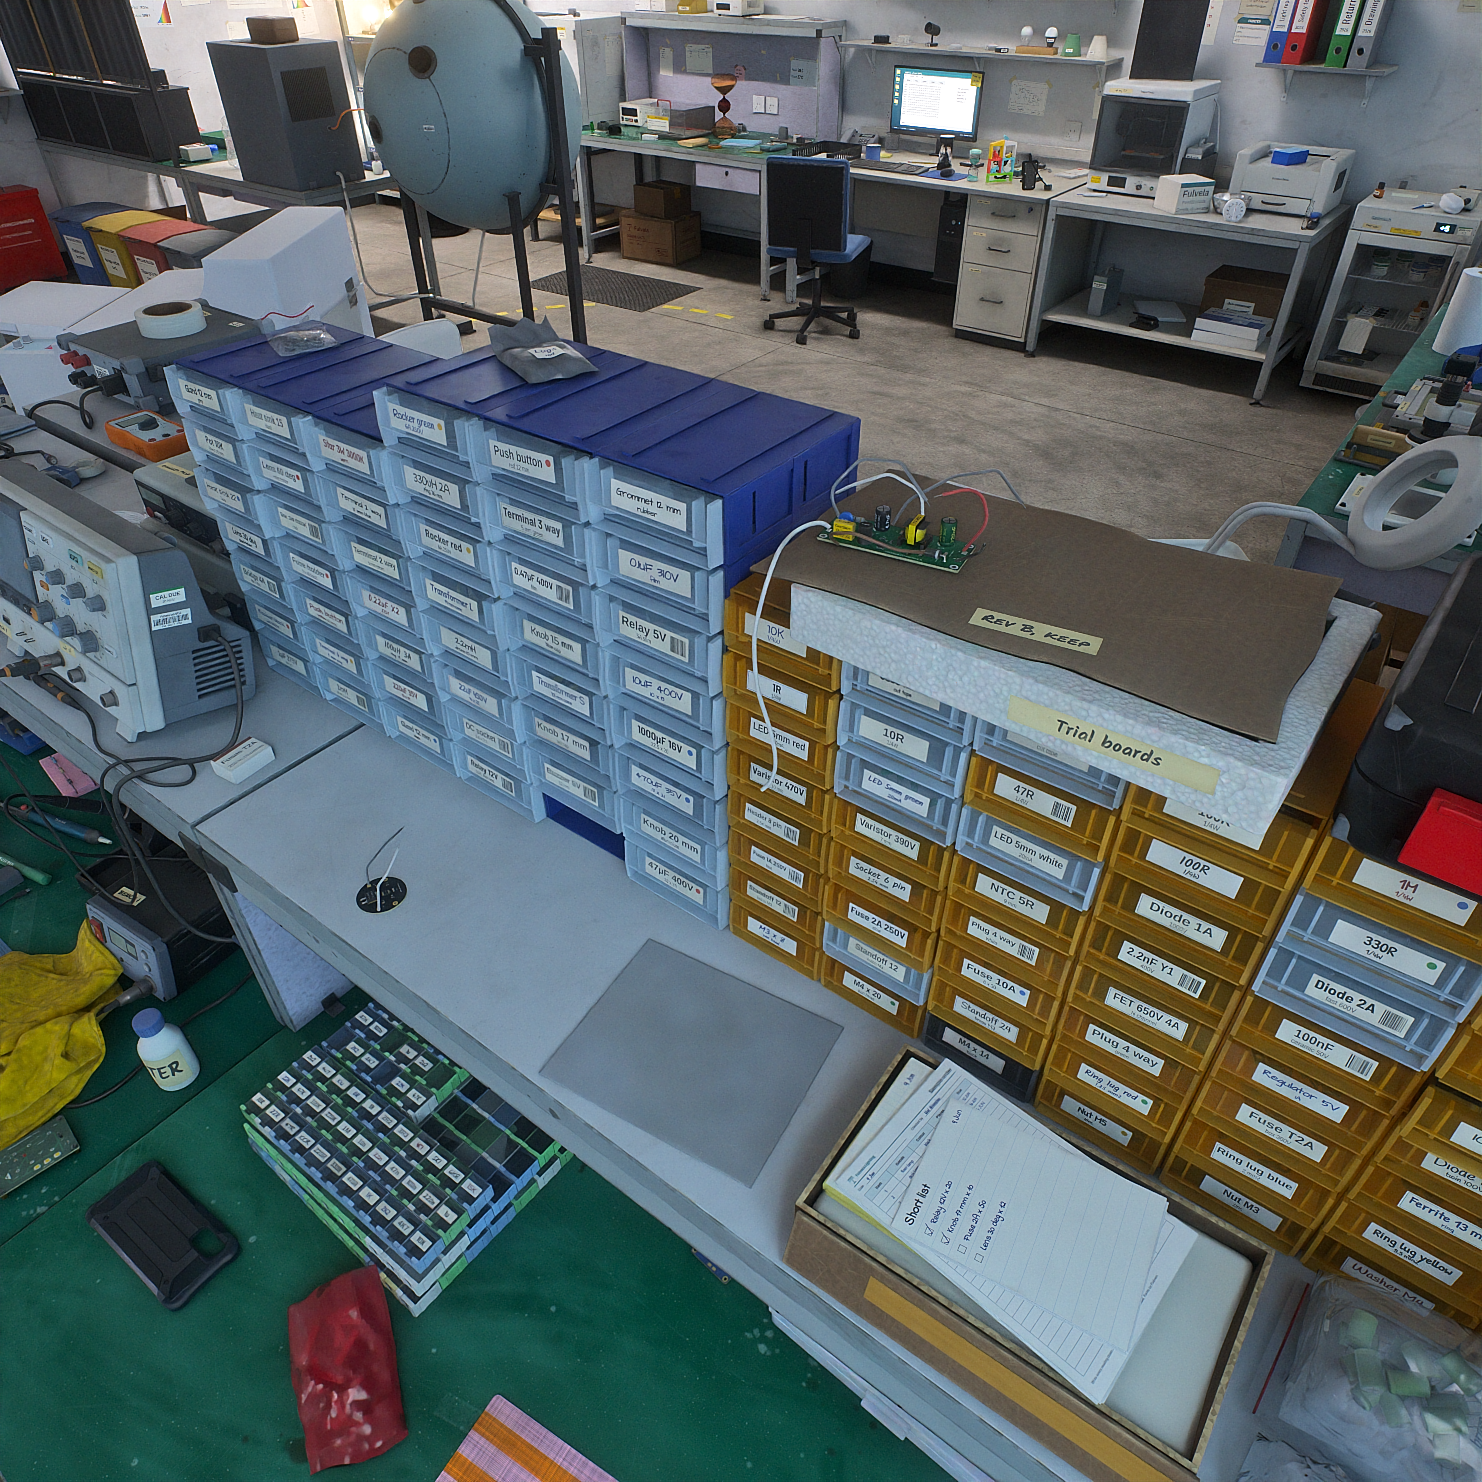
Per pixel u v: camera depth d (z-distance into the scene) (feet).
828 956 2.916
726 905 2.940
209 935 4.015
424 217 18.542
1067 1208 2.164
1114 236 18.285
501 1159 3.433
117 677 3.484
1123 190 16.422
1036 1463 1.966
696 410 2.525
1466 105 14.622
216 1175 3.530
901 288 21.057
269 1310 3.188
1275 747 1.609
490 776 3.358
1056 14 17.090
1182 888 2.121
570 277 16.250
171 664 3.533
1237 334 15.990
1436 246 14.391
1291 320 17.293
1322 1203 2.129
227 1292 3.230
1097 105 17.405
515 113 14.829
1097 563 2.037
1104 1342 1.962
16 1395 3.004
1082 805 2.110
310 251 9.969
